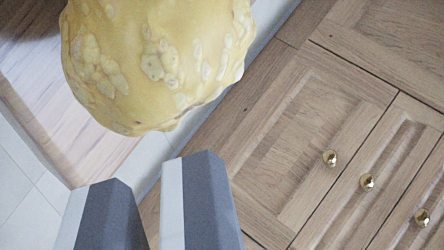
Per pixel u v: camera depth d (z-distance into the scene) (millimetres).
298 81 1716
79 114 270
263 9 1844
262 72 1851
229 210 89
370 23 1734
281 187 1595
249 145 1673
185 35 194
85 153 280
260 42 1892
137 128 216
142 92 199
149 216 1750
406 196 1482
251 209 1589
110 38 197
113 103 205
